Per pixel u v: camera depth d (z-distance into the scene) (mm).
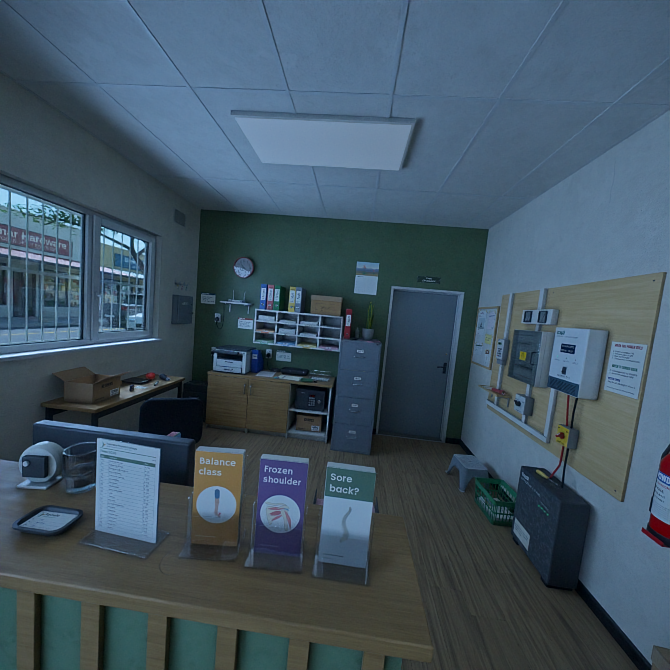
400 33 1265
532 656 1426
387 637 475
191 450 910
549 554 1808
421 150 2121
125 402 2396
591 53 1279
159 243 3241
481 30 1224
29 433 2077
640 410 1536
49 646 681
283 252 3886
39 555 563
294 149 2206
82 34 1421
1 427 1904
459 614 1600
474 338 3715
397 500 2559
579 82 1430
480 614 1611
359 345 3264
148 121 2077
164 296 3374
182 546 614
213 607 497
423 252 3741
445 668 1343
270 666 638
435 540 2129
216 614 492
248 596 521
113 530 621
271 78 1585
